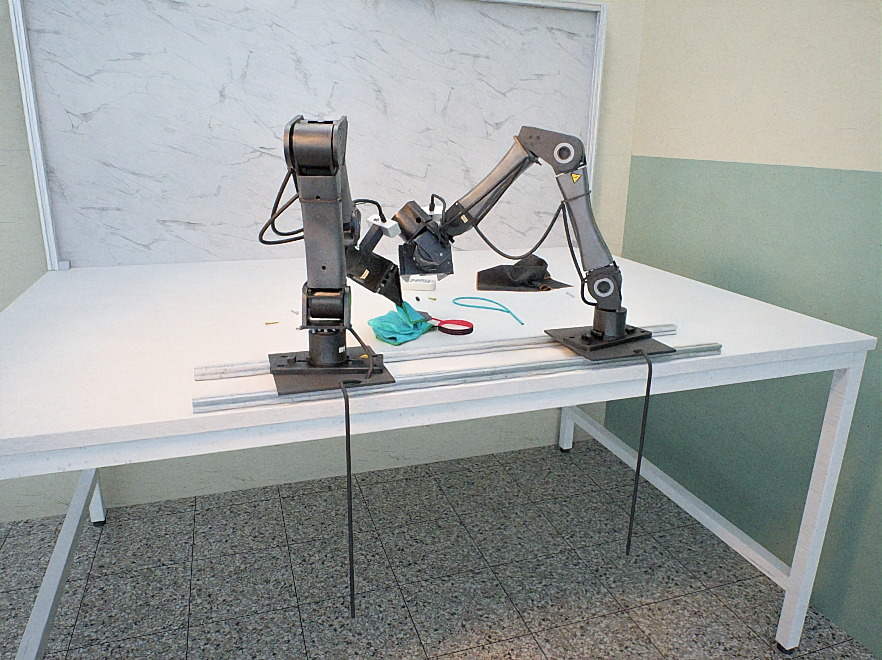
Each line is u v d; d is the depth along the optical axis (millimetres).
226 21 1923
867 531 1685
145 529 2169
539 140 1185
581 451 2784
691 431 2335
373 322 1376
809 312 1813
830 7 1671
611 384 1222
